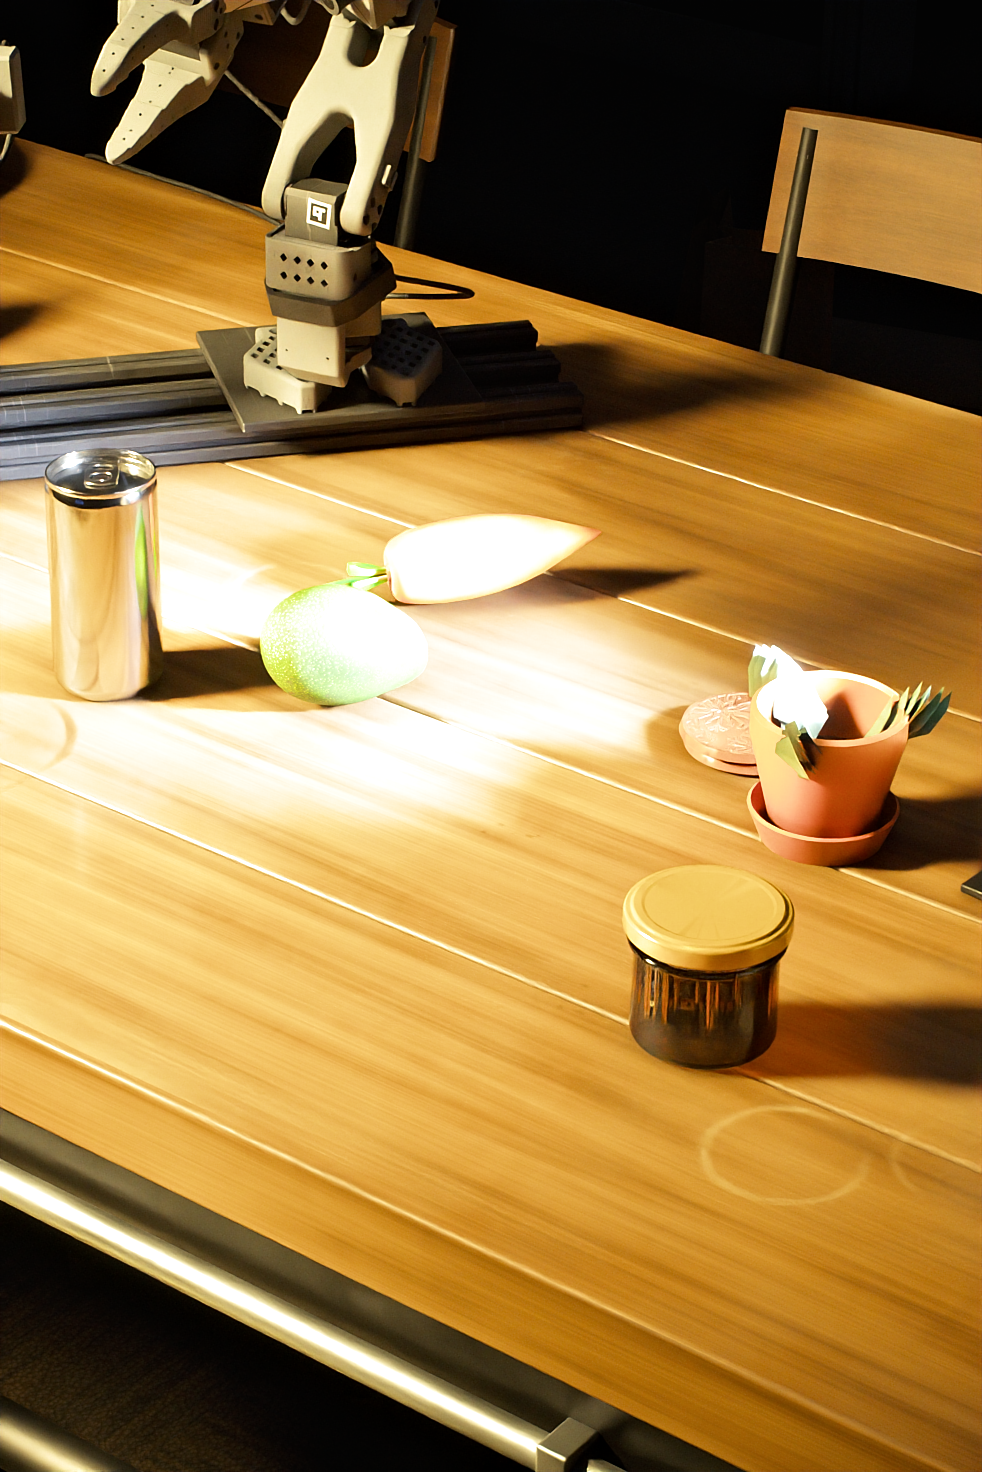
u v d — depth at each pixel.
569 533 1.782
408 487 1.908
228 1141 1.381
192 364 2.004
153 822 1.588
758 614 1.780
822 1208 1.339
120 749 1.646
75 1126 1.438
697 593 1.800
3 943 1.496
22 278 2.169
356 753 1.646
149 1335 2.725
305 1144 1.371
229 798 1.608
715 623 1.770
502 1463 2.599
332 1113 1.389
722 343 2.094
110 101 5.308
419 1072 1.415
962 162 2.487
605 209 4.931
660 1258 1.310
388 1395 1.431
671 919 1.401
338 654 1.648
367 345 1.938
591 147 5.158
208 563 1.822
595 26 5.504
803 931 1.514
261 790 1.614
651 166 5.090
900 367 4.438
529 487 1.910
